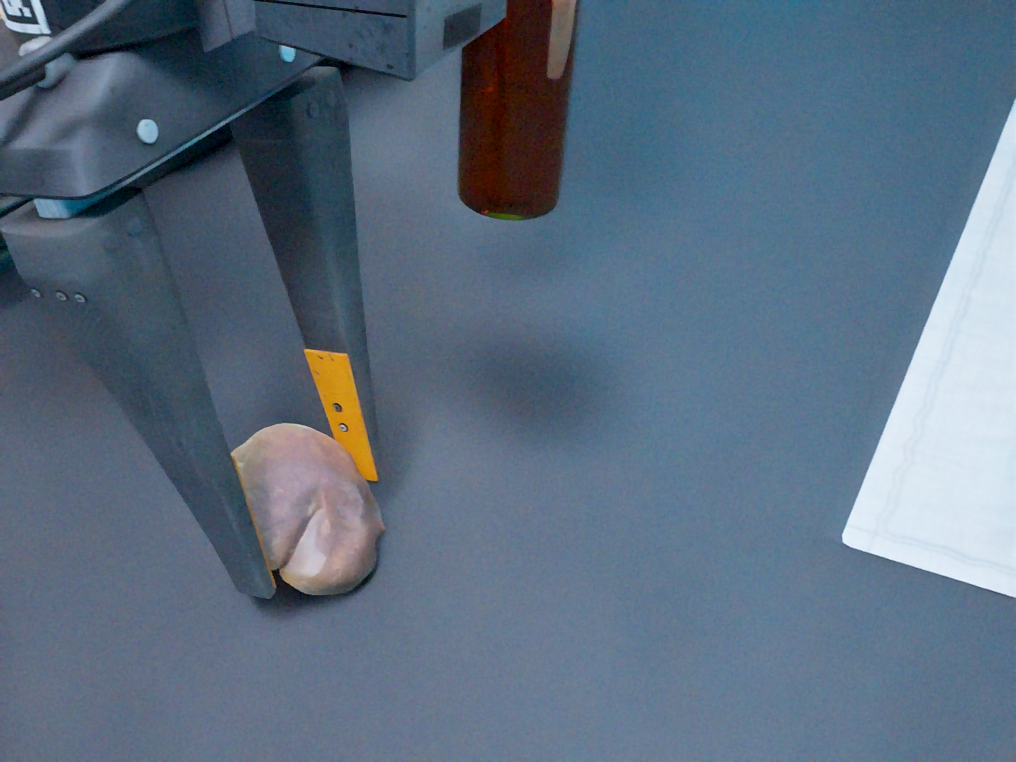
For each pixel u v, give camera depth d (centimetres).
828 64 68.8
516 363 49.7
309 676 38.4
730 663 38.2
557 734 36.5
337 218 38.0
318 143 36.7
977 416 46.3
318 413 47.8
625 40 72.0
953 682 37.5
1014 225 55.9
